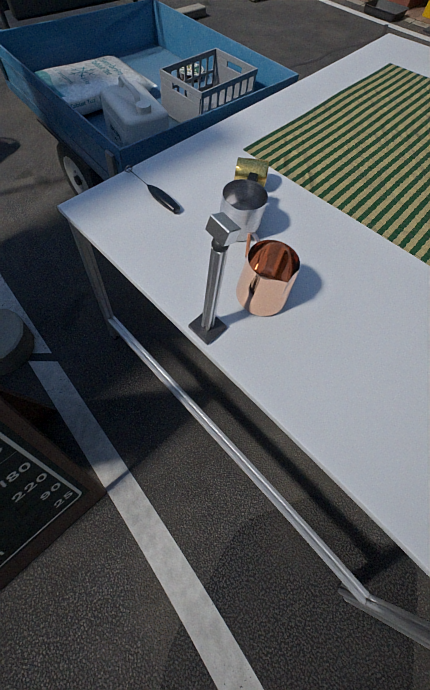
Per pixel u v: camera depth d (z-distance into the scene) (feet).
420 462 1.998
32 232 6.443
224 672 3.386
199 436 4.550
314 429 2.072
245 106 5.066
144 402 4.769
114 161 4.291
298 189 3.339
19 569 3.664
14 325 4.773
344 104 4.320
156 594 3.656
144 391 4.856
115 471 4.268
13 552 3.415
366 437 2.060
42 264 6.034
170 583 3.704
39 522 3.451
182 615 3.576
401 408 2.170
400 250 2.944
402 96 4.502
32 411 3.689
